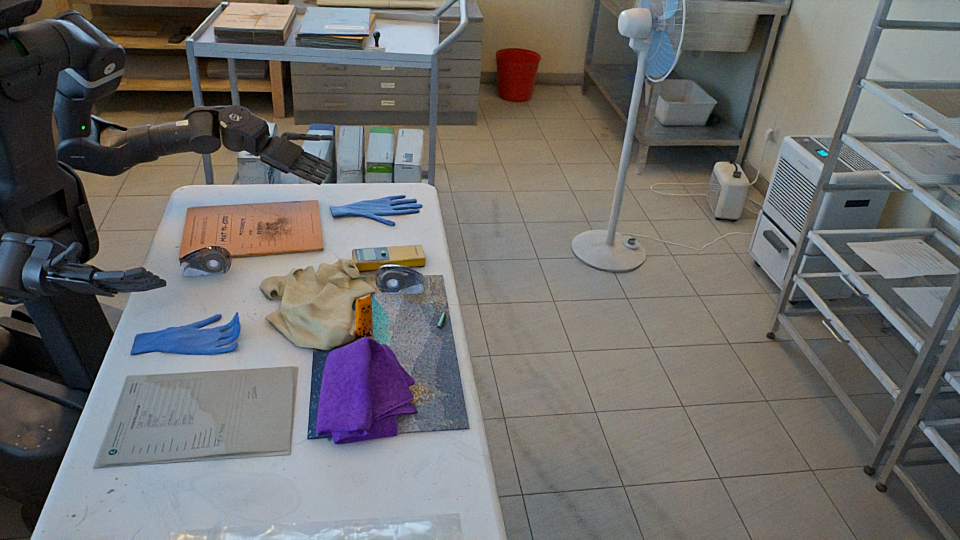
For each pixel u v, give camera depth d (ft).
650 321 9.469
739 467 7.536
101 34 5.359
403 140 10.117
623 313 9.567
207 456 4.063
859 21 10.157
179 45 12.899
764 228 10.341
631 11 8.878
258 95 14.692
